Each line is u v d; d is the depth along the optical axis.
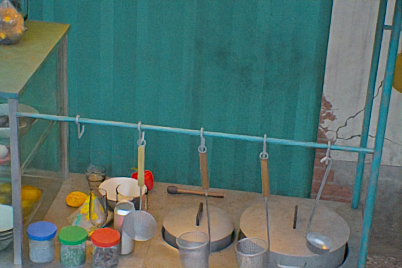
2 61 3.017
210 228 3.219
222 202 3.491
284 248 3.097
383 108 2.681
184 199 3.496
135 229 3.001
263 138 2.778
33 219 3.326
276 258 3.102
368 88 3.297
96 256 3.110
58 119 2.834
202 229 3.211
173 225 3.237
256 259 3.057
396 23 2.573
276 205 3.320
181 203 3.470
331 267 3.152
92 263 3.108
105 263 3.068
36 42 3.174
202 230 3.207
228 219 3.293
